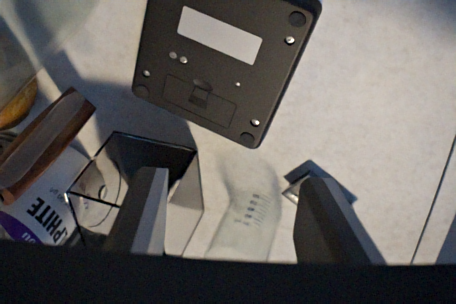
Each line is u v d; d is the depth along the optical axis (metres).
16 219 0.385
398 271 0.066
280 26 0.292
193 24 0.314
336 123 0.335
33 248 0.067
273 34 0.296
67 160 0.444
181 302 0.059
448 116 0.300
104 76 0.394
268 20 0.293
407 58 0.291
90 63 0.393
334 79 0.318
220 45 0.315
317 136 0.347
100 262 0.065
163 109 0.389
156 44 0.333
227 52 0.316
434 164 0.322
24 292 0.058
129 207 0.105
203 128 0.383
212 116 0.349
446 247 1.518
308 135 0.349
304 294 0.061
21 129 0.478
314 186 0.124
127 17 0.354
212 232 0.450
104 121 0.423
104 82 0.398
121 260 0.066
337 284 0.063
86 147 0.452
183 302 0.059
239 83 0.325
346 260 0.088
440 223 0.351
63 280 0.061
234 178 0.400
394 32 0.286
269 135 0.363
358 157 0.343
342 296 0.061
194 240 0.467
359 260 0.088
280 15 0.288
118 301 0.058
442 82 0.290
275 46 0.300
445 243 1.510
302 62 0.320
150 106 0.392
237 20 0.300
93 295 0.059
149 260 0.067
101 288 0.060
